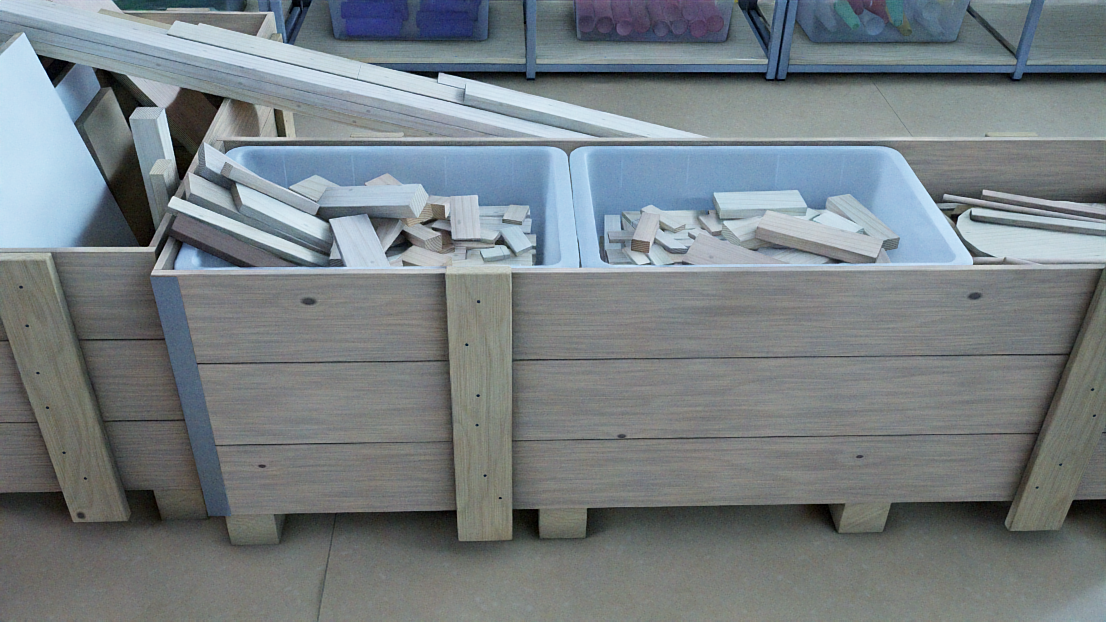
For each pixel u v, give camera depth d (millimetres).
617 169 1796
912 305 1512
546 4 3720
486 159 1774
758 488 1716
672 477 1692
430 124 1934
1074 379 1583
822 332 1533
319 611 1645
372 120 1924
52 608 1639
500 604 1663
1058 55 3430
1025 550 1783
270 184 1620
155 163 1638
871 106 3252
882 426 1648
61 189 1772
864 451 1678
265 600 1660
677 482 1699
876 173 1816
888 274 1478
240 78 1866
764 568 1736
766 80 3393
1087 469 1726
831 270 1470
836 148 1799
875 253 1618
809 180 1825
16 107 1690
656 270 1459
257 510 1691
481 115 1963
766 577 1721
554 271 1451
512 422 1607
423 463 1648
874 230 1710
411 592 1679
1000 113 3230
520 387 1567
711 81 3384
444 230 1709
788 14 3266
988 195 1810
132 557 1725
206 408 1561
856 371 1580
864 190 1838
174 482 1728
